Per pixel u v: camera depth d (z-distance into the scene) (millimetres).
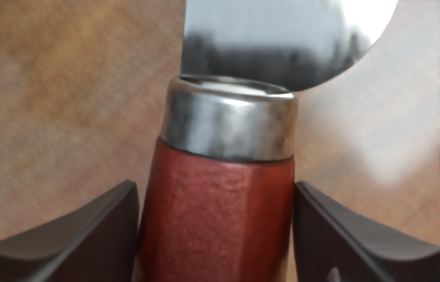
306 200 134
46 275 79
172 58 307
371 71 303
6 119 317
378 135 307
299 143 310
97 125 314
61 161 318
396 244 94
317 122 308
